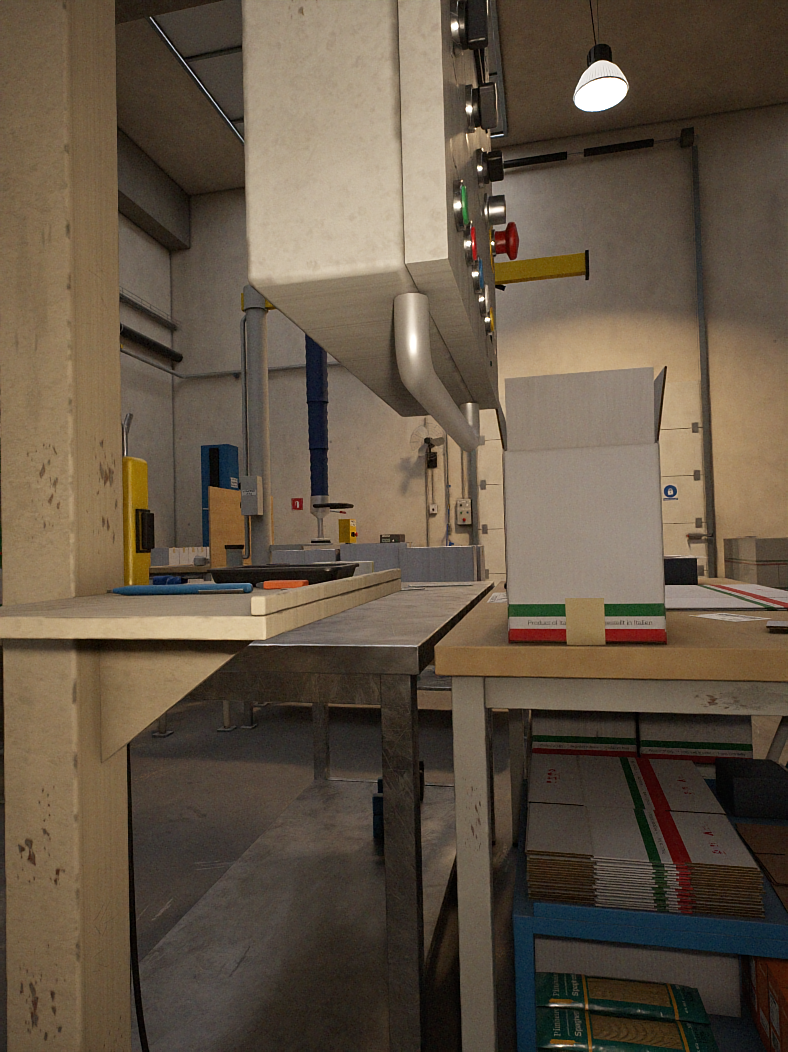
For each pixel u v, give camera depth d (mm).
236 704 4204
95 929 634
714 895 947
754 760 1362
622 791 1225
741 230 7882
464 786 901
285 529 9076
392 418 8775
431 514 8634
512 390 875
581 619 860
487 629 1033
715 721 1558
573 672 846
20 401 636
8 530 636
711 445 7906
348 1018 1139
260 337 4575
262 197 390
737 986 1160
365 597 634
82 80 656
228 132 8078
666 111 7902
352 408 8900
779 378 7759
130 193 8107
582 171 8301
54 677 622
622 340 8154
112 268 693
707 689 846
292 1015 1150
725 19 6514
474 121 511
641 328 8108
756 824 1228
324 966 1281
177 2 5206
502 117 7837
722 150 7946
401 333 412
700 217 7985
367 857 1722
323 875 1634
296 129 386
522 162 8313
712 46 6870
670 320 8037
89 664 638
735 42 6823
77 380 635
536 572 874
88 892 626
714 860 957
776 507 7738
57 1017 614
